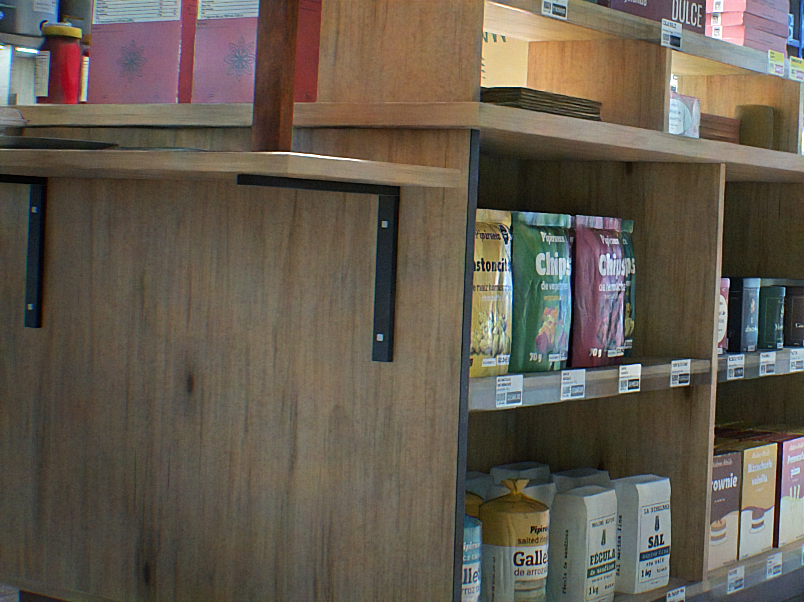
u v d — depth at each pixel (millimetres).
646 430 2787
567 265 2400
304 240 2225
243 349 2264
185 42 2344
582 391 2375
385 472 2154
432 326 2130
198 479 2292
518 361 2318
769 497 3033
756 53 2836
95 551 2376
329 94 2217
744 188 3507
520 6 2281
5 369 2472
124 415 2358
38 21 5082
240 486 2259
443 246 2128
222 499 2272
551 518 2486
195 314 2305
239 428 2263
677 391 2766
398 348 2152
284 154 1830
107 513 2368
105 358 2378
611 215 2833
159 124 2310
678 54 2790
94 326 2390
